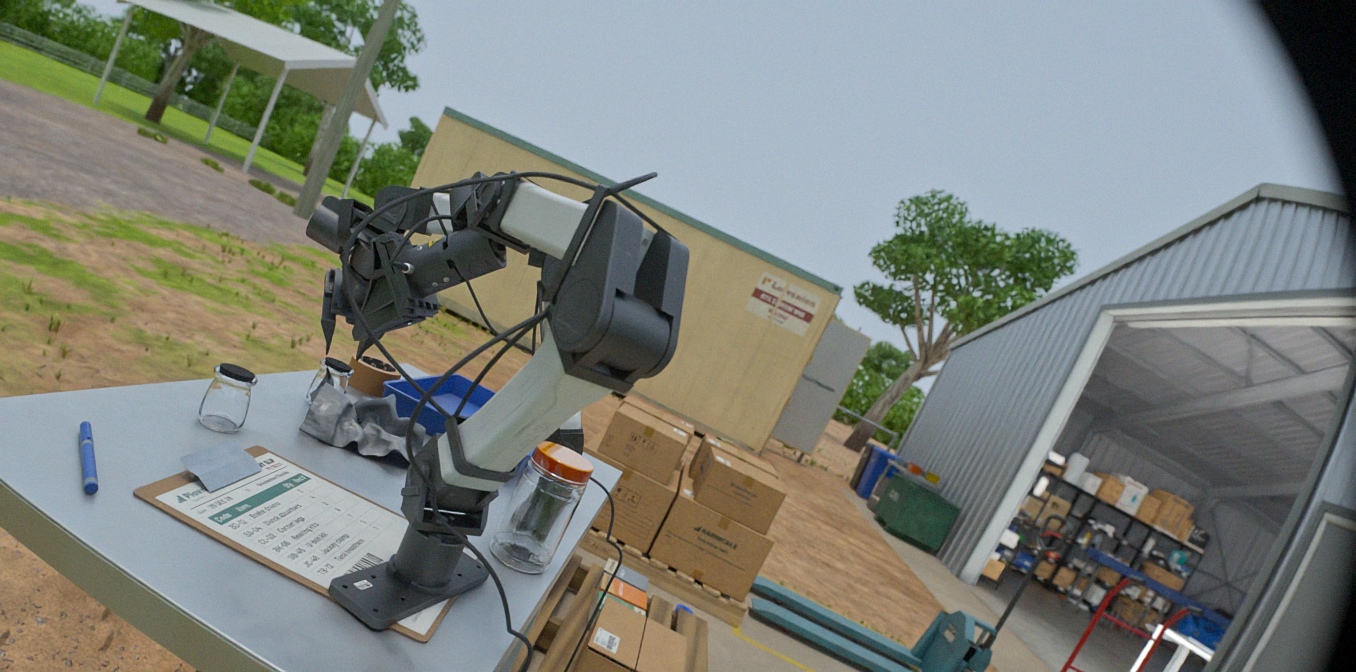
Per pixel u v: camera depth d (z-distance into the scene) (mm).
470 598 715
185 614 490
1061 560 10796
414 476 656
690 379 8891
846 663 3475
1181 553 10765
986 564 8166
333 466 867
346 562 660
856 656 3426
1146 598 10669
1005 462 7927
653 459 3315
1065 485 11515
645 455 3318
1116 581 11009
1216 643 10626
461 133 8982
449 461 627
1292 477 9203
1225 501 11096
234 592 539
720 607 3274
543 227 620
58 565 505
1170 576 10569
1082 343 7325
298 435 907
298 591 585
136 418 727
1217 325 5715
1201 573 11220
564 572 2615
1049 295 8637
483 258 731
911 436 11606
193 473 651
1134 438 11230
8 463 529
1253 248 5035
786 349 8683
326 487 793
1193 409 8824
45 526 503
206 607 504
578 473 812
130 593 496
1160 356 8480
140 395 784
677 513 3300
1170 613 10884
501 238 723
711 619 3234
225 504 650
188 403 832
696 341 8831
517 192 654
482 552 832
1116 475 10957
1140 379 9309
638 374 553
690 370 8879
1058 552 11667
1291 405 7633
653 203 8718
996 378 9313
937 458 10035
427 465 649
